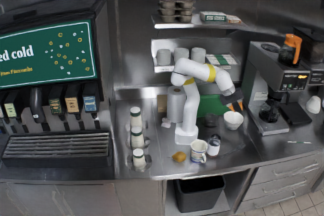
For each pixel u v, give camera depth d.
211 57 1.646
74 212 1.476
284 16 1.590
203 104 1.806
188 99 1.373
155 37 1.615
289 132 1.538
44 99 1.158
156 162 1.341
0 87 1.036
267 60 1.365
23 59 0.963
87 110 1.101
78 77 1.083
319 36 1.330
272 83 1.338
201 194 1.629
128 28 1.548
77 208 1.442
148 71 1.776
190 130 1.419
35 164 1.230
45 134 1.380
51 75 1.048
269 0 1.502
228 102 1.225
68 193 1.321
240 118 1.581
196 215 1.793
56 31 0.922
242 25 1.356
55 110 1.077
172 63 1.593
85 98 1.067
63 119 1.160
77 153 1.350
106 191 1.337
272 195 1.705
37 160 1.211
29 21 0.905
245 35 1.674
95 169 1.285
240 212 1.792
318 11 1.564
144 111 1.734
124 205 1.521
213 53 1.712
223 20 1.392
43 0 1.314
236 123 1.611
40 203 1.381
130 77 1.787
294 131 1.545
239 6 1.524
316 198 1.978
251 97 1.665
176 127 1.478
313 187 1.859
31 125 1.337
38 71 1.019
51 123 1.348
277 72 1.266
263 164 1.341
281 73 1.225
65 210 1.452
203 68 1.169
